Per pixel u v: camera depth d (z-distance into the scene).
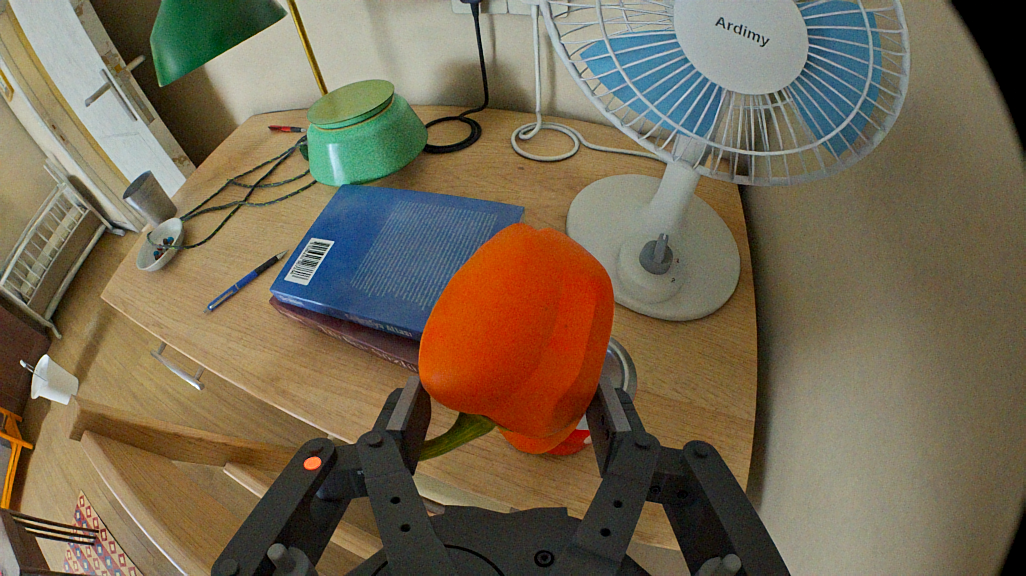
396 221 0.358
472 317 0.113
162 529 0.145
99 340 1.496
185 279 0.453
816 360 0.214
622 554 0.061
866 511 0.105
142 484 0.178
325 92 0.471
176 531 0.151
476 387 0.111
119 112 0.551
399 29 0.445
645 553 0.446
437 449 0.140
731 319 0.308
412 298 0.310
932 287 0.081
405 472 0.090
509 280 0.114
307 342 0.366
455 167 0.464
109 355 1.422
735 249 0.327
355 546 0.297
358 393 0.331
